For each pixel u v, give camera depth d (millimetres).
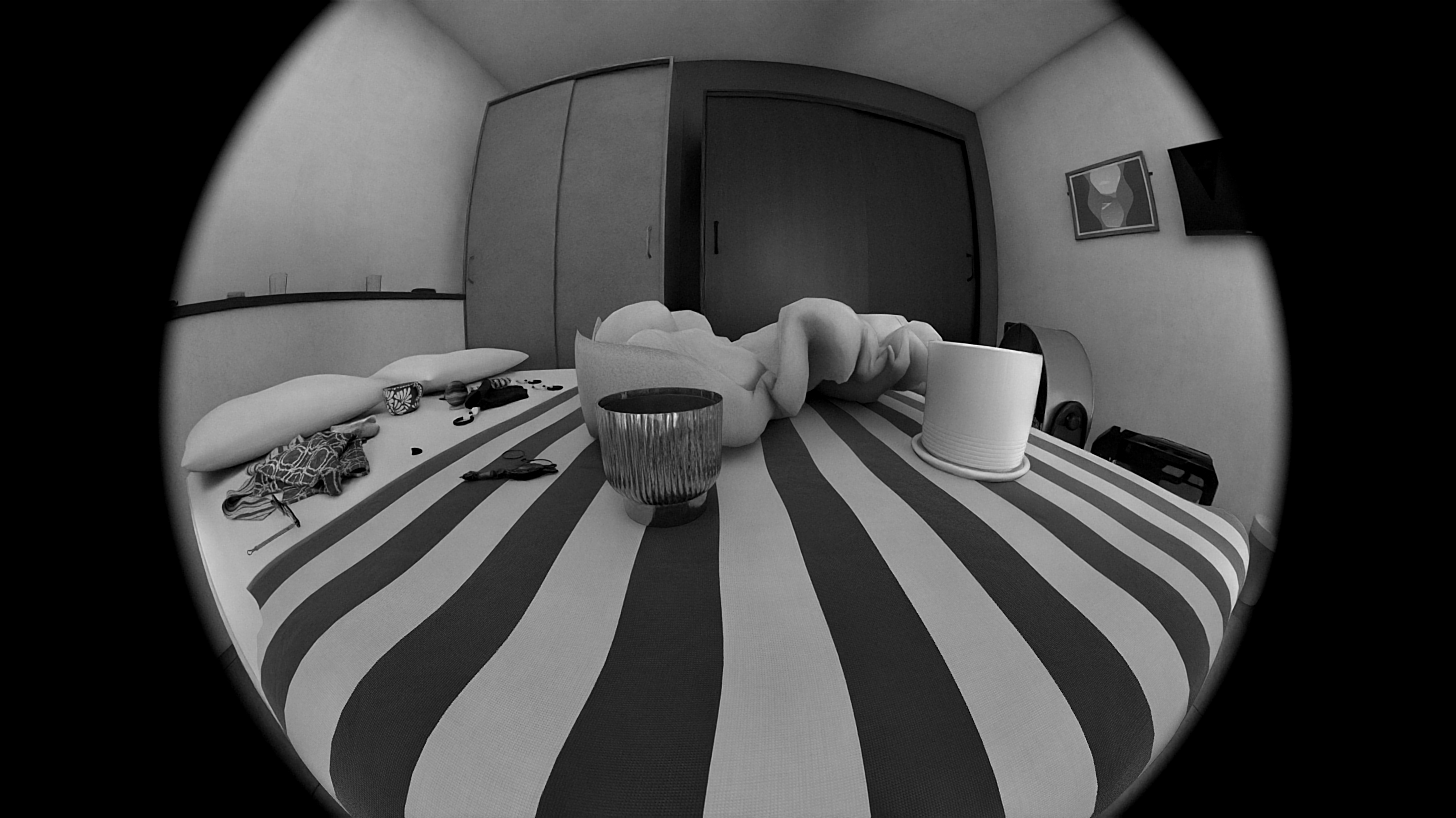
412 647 87
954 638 118
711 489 298
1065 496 219
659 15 988
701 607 160
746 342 592
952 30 754
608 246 1380
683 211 1772
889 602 153
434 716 60
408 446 368
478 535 199
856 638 132
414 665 78
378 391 534
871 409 585
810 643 133
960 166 1231
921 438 378
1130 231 631
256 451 184
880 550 200
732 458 370
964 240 1346
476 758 52
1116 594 89
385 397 515
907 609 146
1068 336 806
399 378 691
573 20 889
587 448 394
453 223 1354
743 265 1386
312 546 115
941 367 314
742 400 338
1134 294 722
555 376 1055
